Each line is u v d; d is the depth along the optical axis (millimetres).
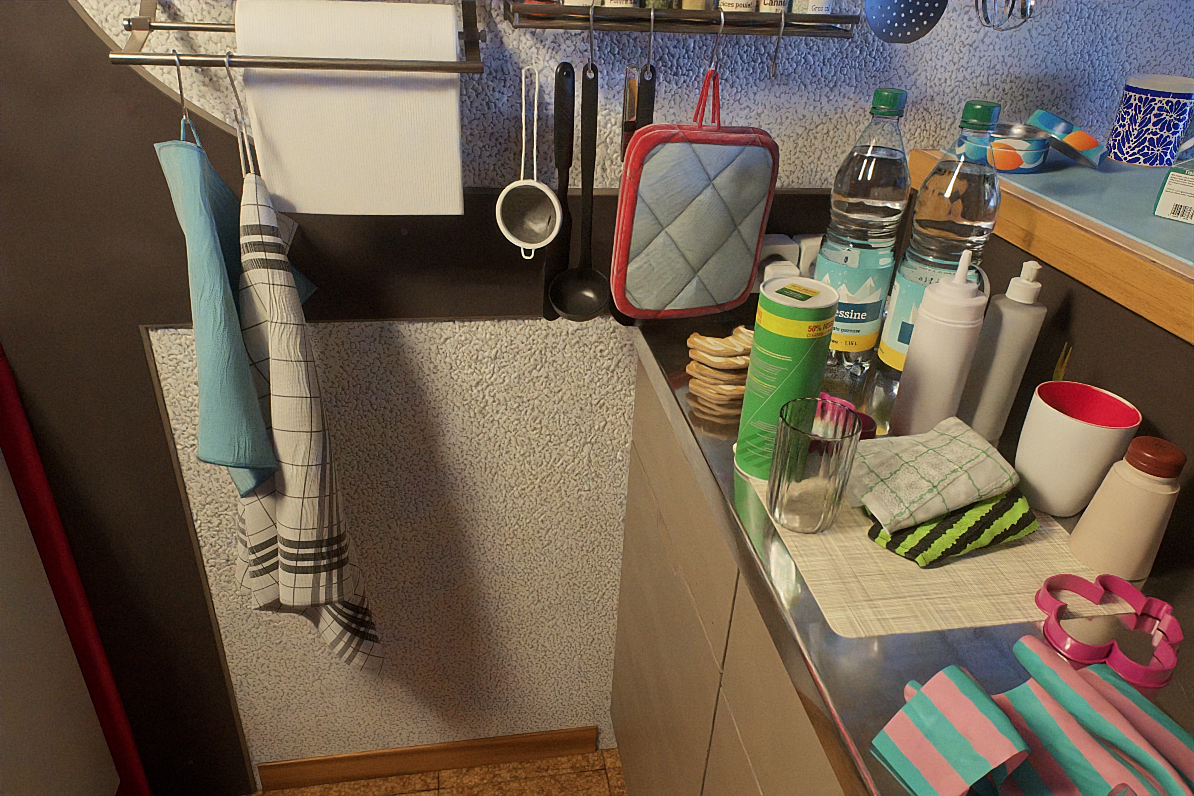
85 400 1052
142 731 1341
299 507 947
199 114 914
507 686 1441
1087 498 727
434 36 828
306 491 944
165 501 1142
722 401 904
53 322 998
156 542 1172
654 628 1128
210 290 838
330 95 834
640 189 893
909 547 678
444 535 1260
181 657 1280
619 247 917
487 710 1462
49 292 980
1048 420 710
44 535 1126
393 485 1200
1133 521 655
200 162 821
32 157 907
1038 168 972
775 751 701
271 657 1320
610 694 1495
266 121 839
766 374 723
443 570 1292
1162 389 730
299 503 946
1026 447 738
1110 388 787
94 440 1081
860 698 559
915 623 621
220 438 864
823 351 712
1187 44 1073
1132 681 581
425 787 1480
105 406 1061
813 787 627
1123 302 749
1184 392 708
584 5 851
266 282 859
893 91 831
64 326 1002
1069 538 710
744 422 764
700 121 894
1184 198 814
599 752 1559
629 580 1283
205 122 918
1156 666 597
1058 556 697
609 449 1233
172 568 1198
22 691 1064
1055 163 1026
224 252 914
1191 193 809
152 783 1401
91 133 905
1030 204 868
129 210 950
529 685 1449
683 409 885
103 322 1008
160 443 1098
